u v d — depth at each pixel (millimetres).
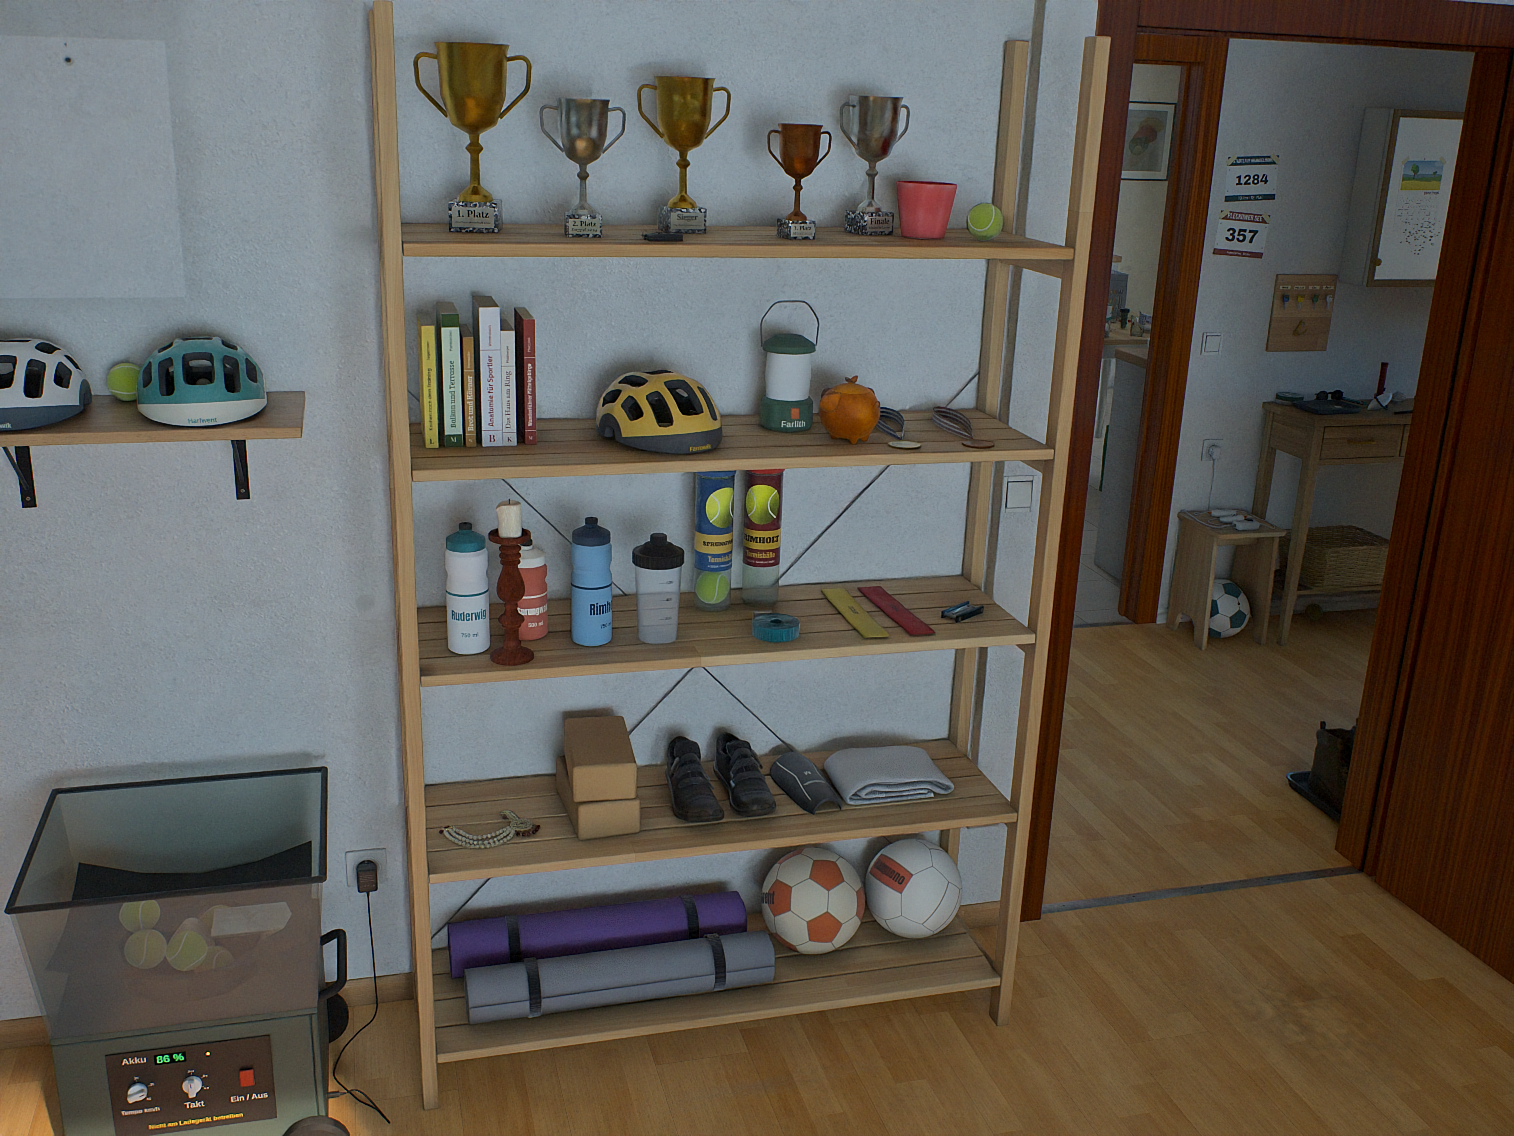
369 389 2639
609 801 2694
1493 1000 3165
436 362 2656
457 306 2635
